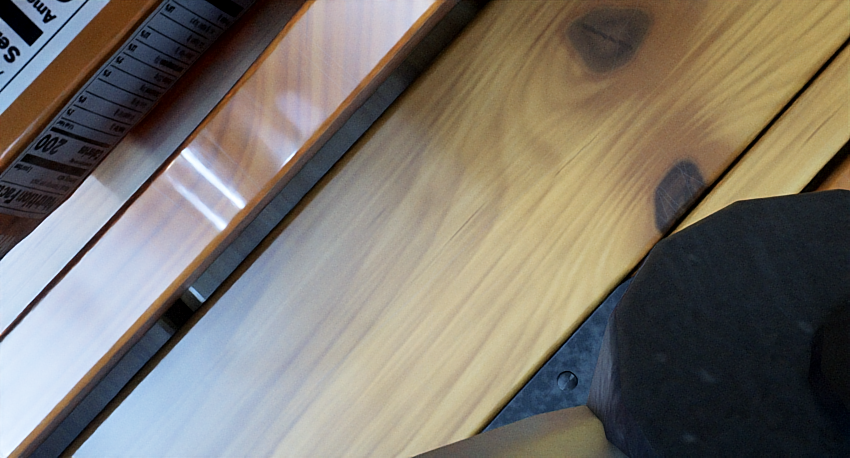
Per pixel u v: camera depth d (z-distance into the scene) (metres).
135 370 0.628
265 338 0.610
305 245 0.611
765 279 0.066
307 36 0.459
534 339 0.614
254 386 0.610
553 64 0.615
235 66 0.615
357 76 0.458
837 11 0.619
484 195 0.614
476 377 0.613
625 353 0.061
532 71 0.615
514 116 0.614
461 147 0.613
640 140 0.616
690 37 0.617
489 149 0.614
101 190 0.612
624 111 0.616
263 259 0.610
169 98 0.614
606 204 0.615
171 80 0.529
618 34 0.616
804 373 0.062
